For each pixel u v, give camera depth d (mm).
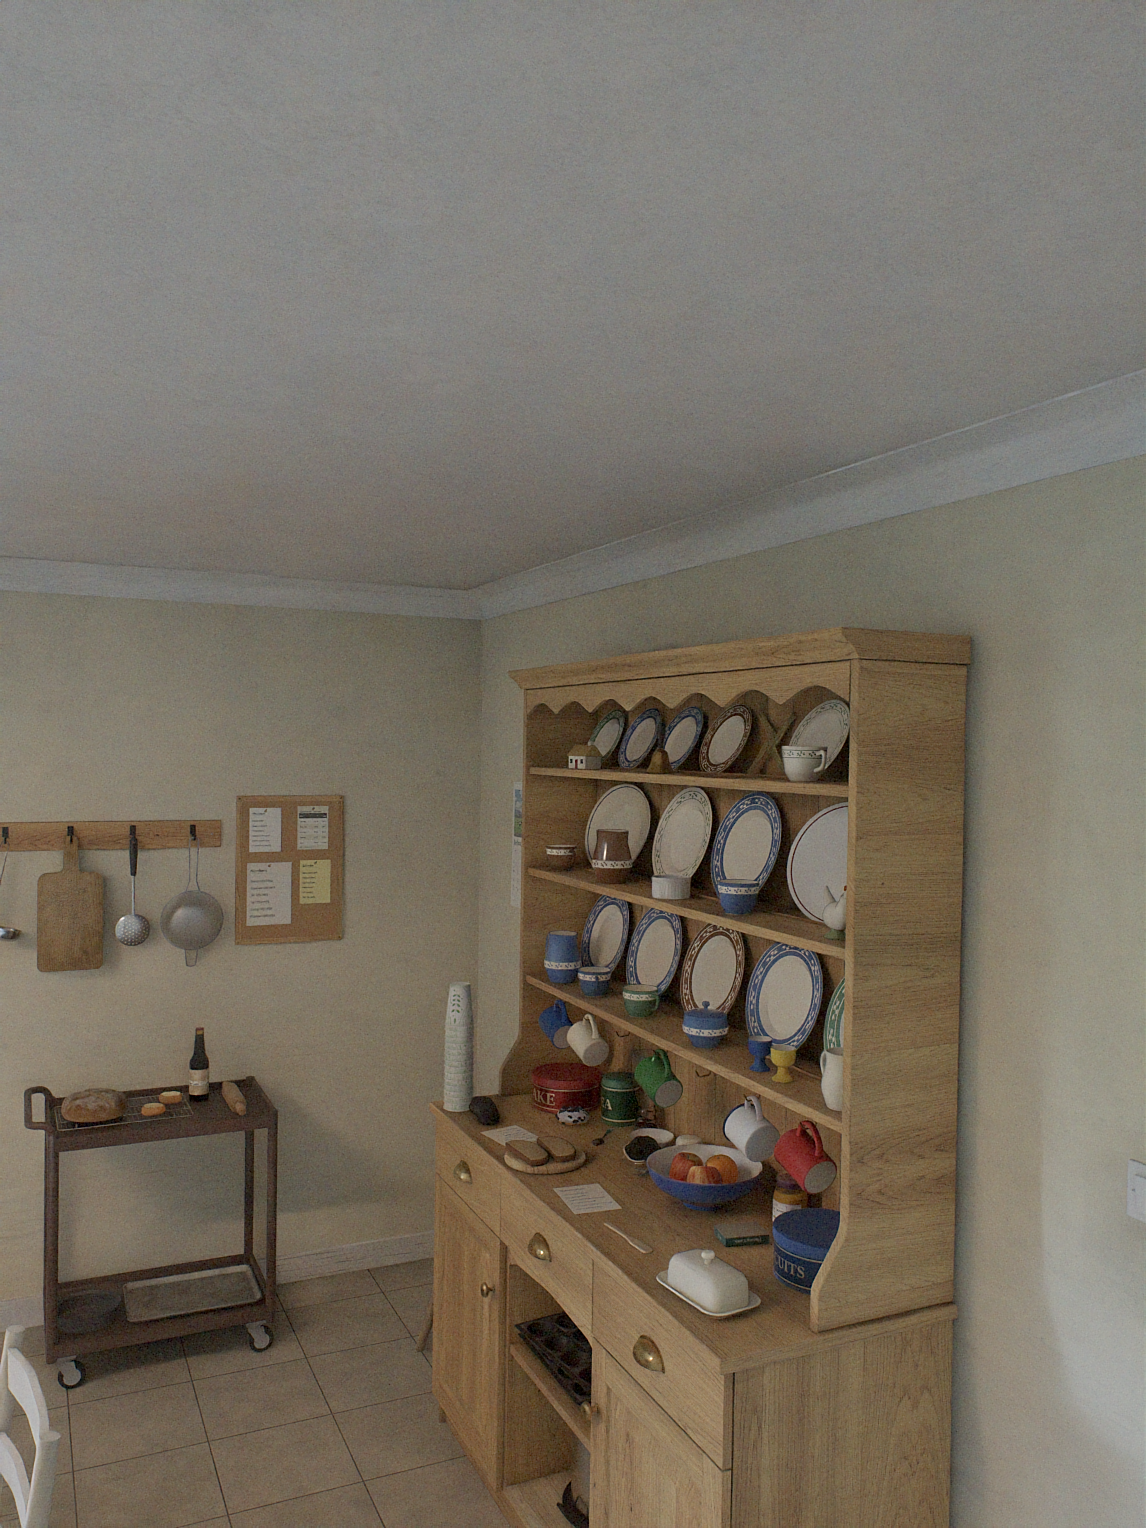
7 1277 3754
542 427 2057
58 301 1498
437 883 4319
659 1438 2125
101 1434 3200
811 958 2470
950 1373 2132
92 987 3839
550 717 3362
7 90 1010
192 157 1121
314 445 2207
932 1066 2100
